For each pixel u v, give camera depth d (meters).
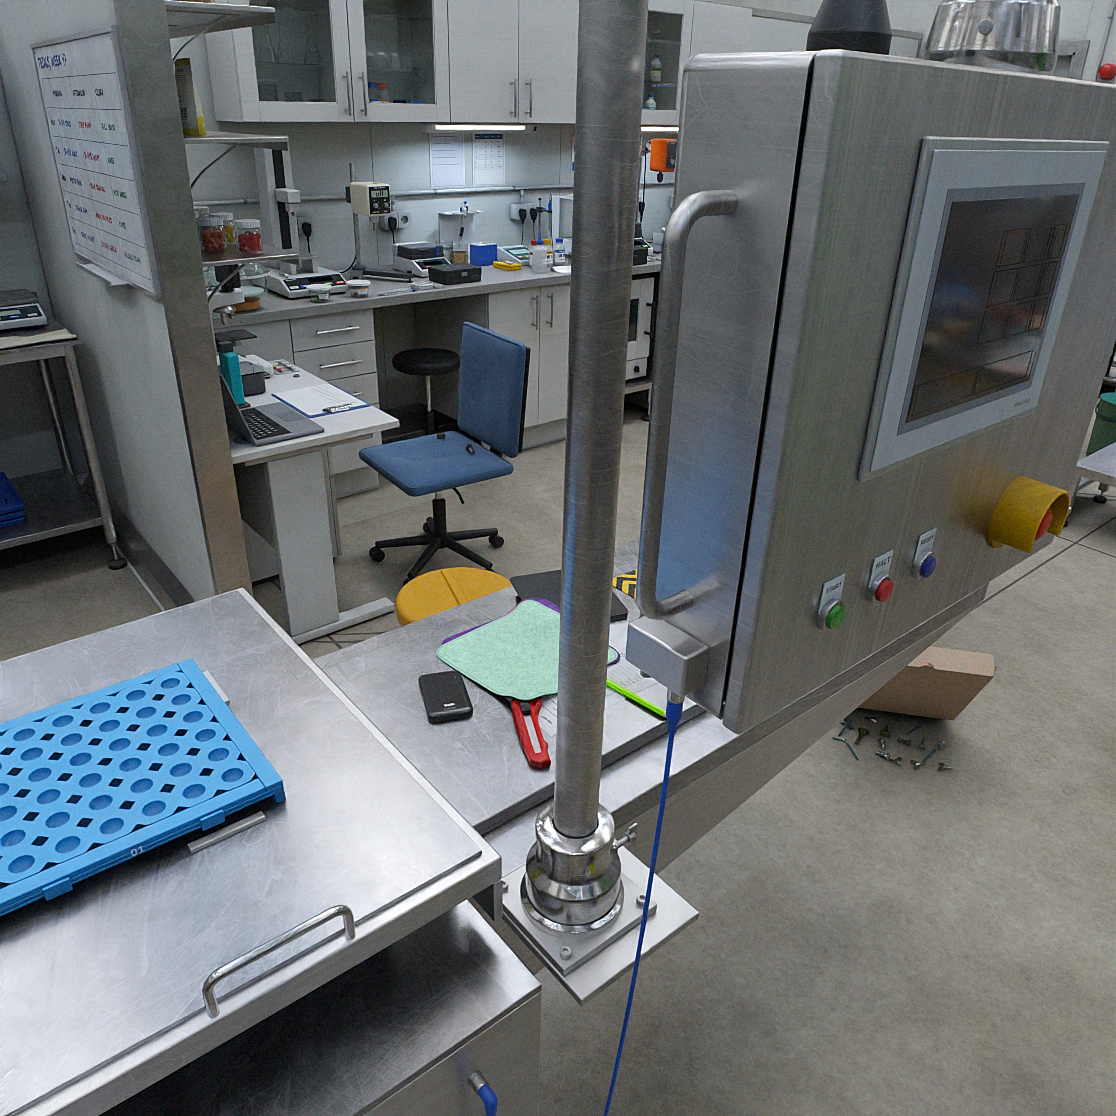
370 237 4.281
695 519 0.685
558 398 4.564
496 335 3.168
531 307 4.227
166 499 2.819
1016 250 0.694
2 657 2.820
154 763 0.965
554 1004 1.777
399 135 4.175
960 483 0.811
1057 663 2.935
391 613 3.127
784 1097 1.613
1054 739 2.572
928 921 1.979
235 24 2.318
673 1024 1.743
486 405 3.285
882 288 0.603
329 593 2.931
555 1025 1.736
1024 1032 1.734
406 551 3.558
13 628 2.975
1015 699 2.748
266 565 3.256
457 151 4.397
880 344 0.629
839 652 0.780
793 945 1.916
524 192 4.746
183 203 2.145
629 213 0.634
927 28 6.378
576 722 0.844
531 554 3.561
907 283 0.611
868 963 1.877
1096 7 5.513
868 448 0.665
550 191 4.852
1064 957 1.894
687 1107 1.594
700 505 0.677
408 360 4.078
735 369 0.612
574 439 0.715
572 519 0.749
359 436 2.771
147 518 3.137
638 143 0.618
